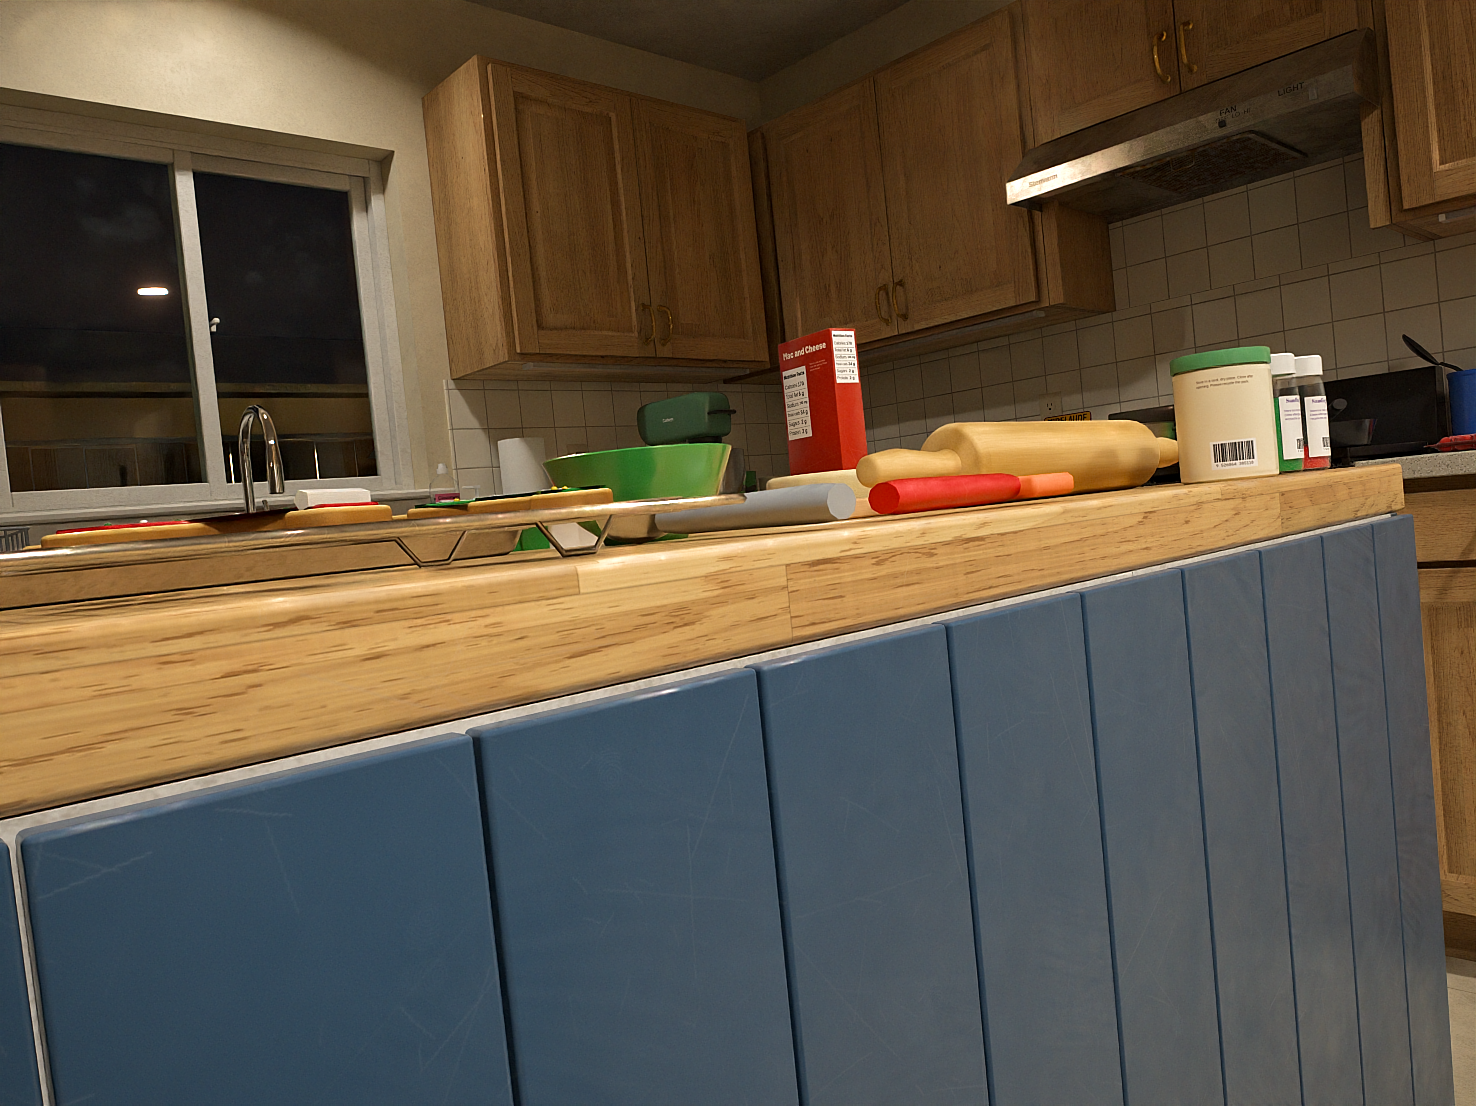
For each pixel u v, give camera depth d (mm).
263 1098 243
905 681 406
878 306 2937
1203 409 770
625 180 2882
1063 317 2831
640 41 3299
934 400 3273
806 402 1131
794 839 362
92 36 2312
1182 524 596
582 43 3205
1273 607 648
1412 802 818
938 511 677
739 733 347
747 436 3587
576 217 2770
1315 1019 668
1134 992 514
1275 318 2518
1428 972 829
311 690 266
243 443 2368
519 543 805
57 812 228
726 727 344
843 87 3034
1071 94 2507
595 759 309
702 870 334
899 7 3236
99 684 235
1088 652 499
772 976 352
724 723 343
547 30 3121
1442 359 2274
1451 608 1774
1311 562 694
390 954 265
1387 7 2009
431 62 2864
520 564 366
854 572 407
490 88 2623
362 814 262
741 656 370
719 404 2777
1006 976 442
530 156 2684
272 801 247
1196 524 608
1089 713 496
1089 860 491
